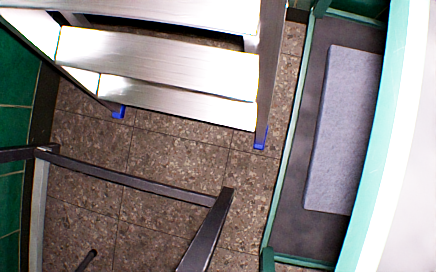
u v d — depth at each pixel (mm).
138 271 1010
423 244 166
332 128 684
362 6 683
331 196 687
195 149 977
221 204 760
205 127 972
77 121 1022
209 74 535
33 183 903
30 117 909
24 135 894
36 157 883
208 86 536
